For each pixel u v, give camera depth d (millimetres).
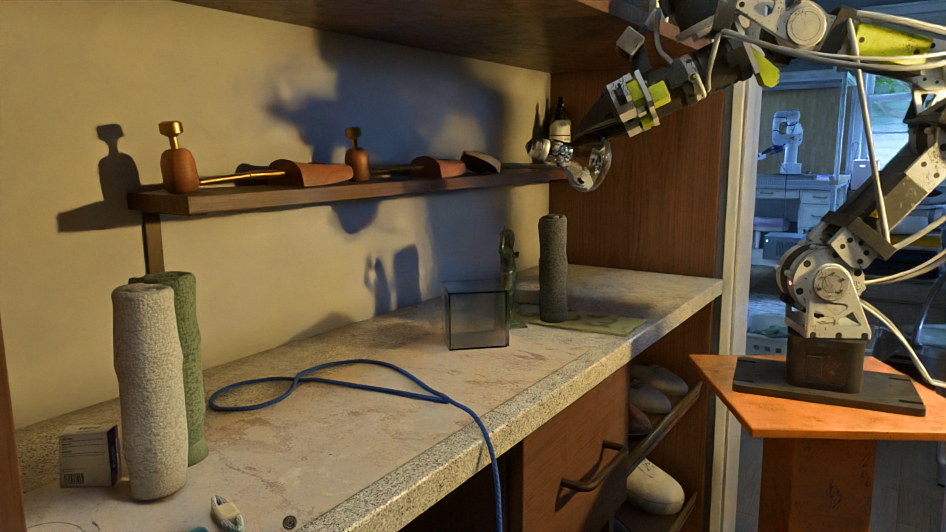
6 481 303
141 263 727
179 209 659
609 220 1438
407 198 1093
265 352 866
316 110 915
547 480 737
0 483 301
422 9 777
